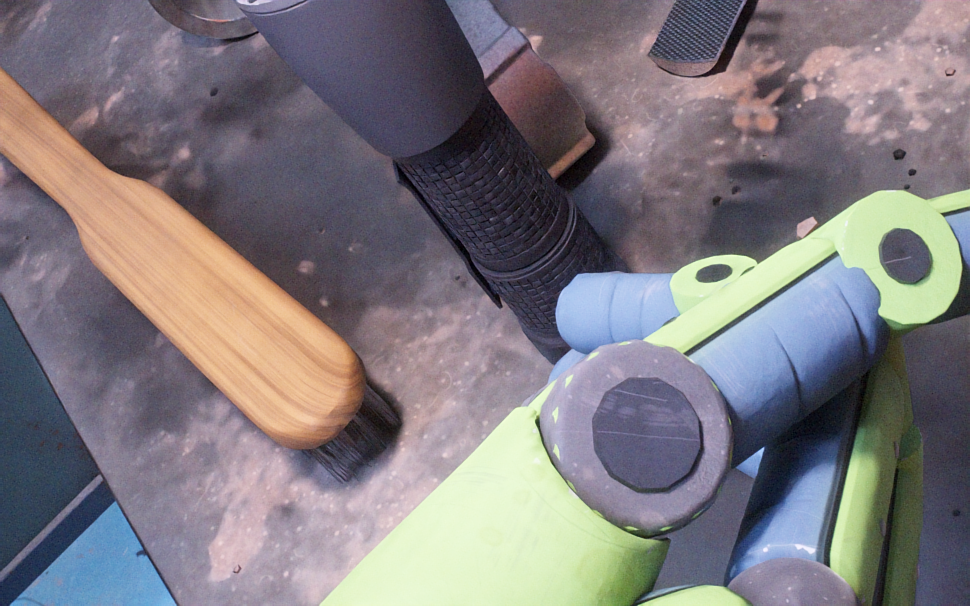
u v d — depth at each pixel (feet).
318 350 1.185
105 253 1.407
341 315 1.373
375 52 0.926
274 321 1.231
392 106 0.962
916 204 0.578
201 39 1.774
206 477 1.337
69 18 1.981
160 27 1.841
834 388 0.562
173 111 1.712
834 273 0.560
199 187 1.599
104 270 1.402
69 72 1.892
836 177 1.183
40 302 1.626
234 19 1.699
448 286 1.327
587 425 0.510
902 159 1.161
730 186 1.233
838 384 0.562
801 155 1.215
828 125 1.219
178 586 1.276
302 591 1.206
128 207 1.430
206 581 1.264
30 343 1.591
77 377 1.515
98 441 1.440
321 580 1.203
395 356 1.309
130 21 1.889
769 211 1.197
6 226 1.754
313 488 1.266
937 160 1.143
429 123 0.982
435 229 1.378
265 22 0.911
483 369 1.250
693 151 1.276
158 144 1.688
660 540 0.520
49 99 1.878
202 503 1.321
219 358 1.239
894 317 0.561
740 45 1.322
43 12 2.032
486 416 1.219
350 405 1.165
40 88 1.908
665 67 1.335
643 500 0.508
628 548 0.495
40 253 1.682
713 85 1.310
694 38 1.320
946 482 0.985
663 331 0.554
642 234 1.250
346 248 1.423
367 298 1.369
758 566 0.517
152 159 1.676
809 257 0.566
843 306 0.554
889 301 0.563
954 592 0.937
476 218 1.063
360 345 1.338
